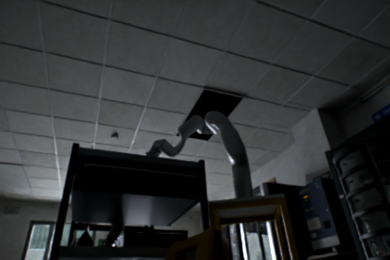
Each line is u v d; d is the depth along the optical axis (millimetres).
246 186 1314
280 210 1231
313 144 3786
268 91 3477
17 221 6519
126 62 2963
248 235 4130
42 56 2845
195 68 3080
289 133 4421
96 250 878
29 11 2402
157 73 3135
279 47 2863
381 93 3352
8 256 6130
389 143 2428
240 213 1340
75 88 3290
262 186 3804
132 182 1063
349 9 2506
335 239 2946
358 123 3593
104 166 972
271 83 3347
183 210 1259
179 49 2836
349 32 2738
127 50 2821
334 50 2926
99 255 874
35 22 2498
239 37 2732
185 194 1118
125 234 974
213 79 3247
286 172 4799
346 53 2969
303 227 3685
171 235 1030
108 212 1240
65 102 3512
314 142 3774
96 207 1168
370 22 2640
